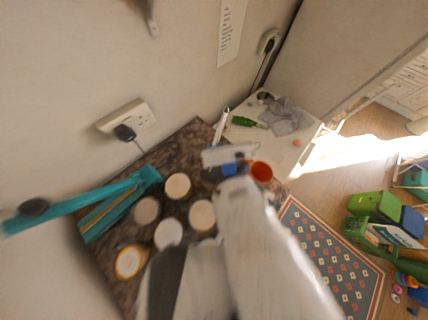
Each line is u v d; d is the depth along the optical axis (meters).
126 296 0.317
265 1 0.438
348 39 0.503
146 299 0.105
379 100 2.054
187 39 0.331
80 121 0.275
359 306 0.921
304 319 0.068
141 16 0.232
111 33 0.218
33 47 0.165
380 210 0.996
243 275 0.096
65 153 0.294
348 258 1.070
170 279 0.114
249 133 0.651
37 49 0.169
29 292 0.208
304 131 0.668
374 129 1.800
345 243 1.124
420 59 1.501
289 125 0.678
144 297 0.110
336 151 1.599
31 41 0.161
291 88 0.799
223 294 0.120
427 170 1.360
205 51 0.402
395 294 0.955
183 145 0.539
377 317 0.888
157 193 0.444
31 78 0.183
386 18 0.406
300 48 0.637
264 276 0.088
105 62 0.240
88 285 0.297
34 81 0.187
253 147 0.181
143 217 0.339
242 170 0.232
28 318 0.185
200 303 0.109
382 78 0.503
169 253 0.137
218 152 0.177
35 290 0.216
